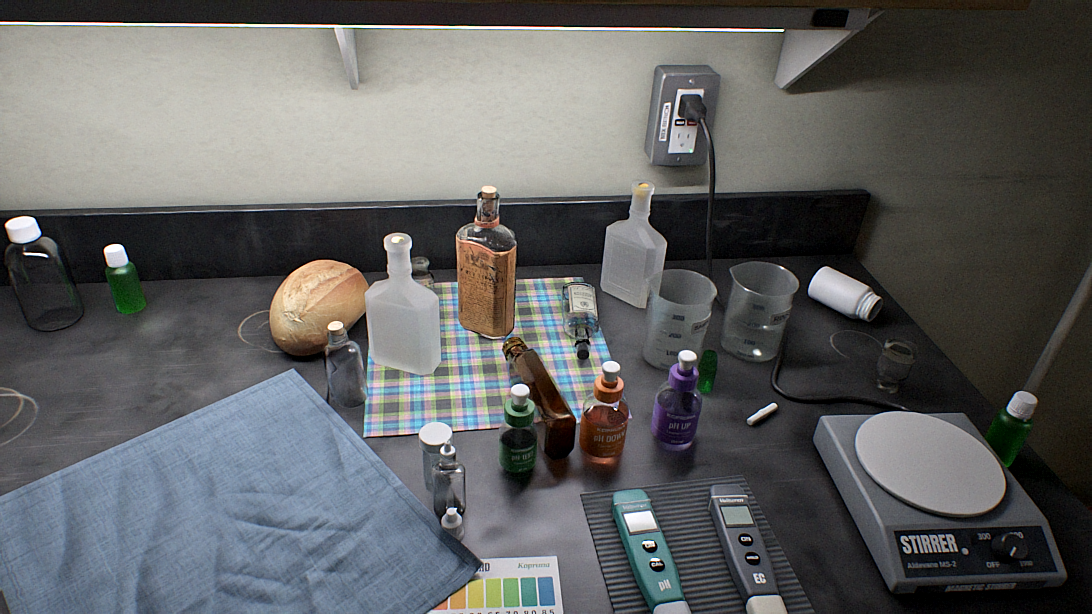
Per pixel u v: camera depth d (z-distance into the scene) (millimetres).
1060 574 669
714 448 808
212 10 652
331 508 717
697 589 662
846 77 1020
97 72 877
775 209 1099
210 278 1026
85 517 695
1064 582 690
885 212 1157
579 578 669
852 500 729
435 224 1030
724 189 1091
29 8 630
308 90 924
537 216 1047
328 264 923
